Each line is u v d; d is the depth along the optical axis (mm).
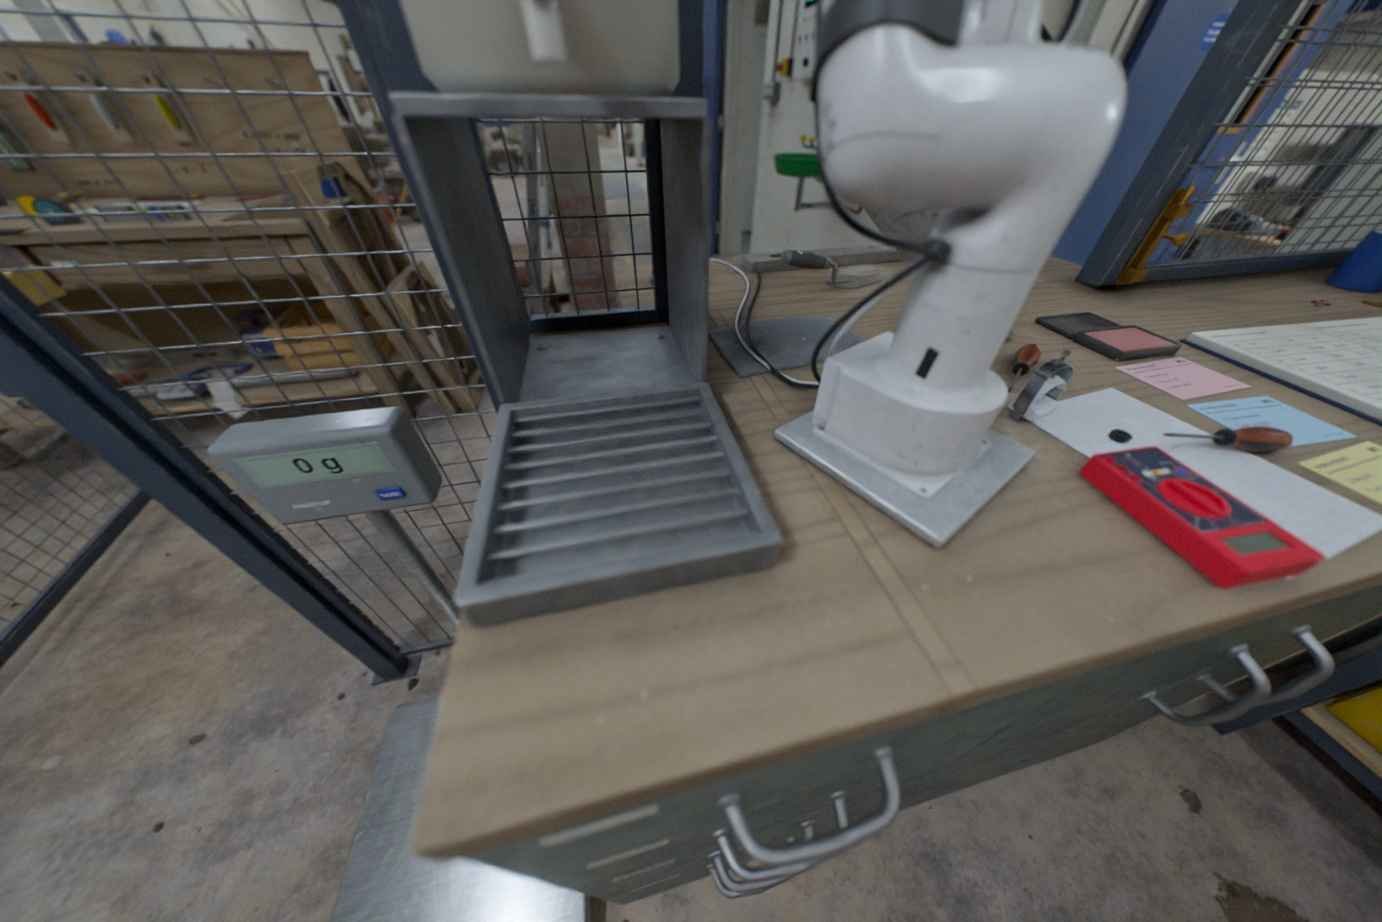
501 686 250
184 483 639
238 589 1312
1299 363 547
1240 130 1781
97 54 1460
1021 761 749
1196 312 723
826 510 361
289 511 606
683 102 304
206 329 2053
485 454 1823
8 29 4963
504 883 773
